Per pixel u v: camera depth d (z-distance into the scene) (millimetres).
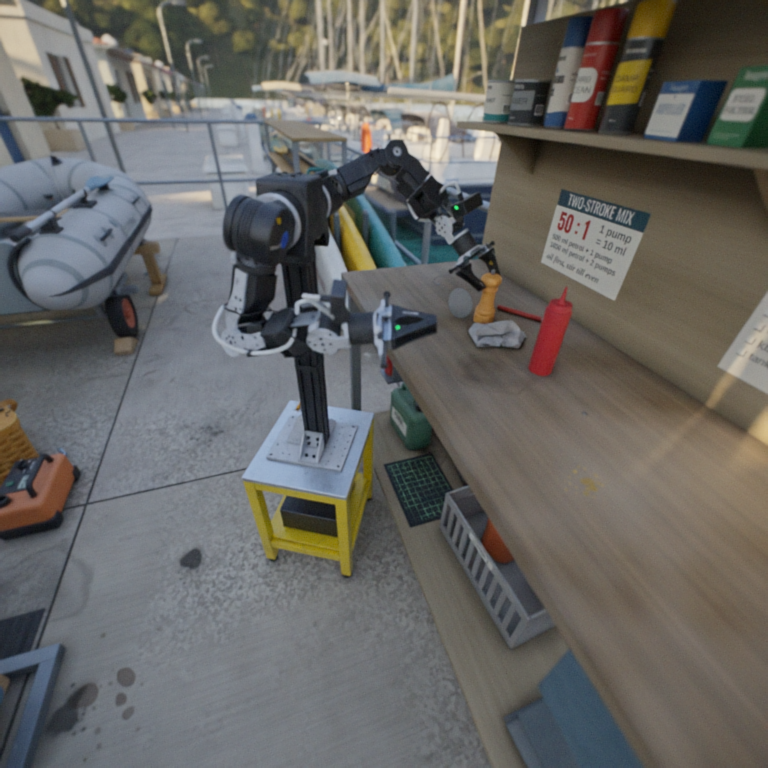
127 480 1655
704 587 496
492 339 992
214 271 3648
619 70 741
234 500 1586
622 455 681
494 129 1037
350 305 1408
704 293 771
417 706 1060
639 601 480
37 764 951
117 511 1532
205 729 1011
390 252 2298
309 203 741
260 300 715
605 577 504
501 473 641
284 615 1238
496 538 1163
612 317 985
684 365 833
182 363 2386
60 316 2853
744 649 440
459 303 1076
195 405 2066
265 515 1225
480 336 1008
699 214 755
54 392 2127
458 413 763
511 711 932
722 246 727
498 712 930
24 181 3057
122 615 1227
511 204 1284
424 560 1234
